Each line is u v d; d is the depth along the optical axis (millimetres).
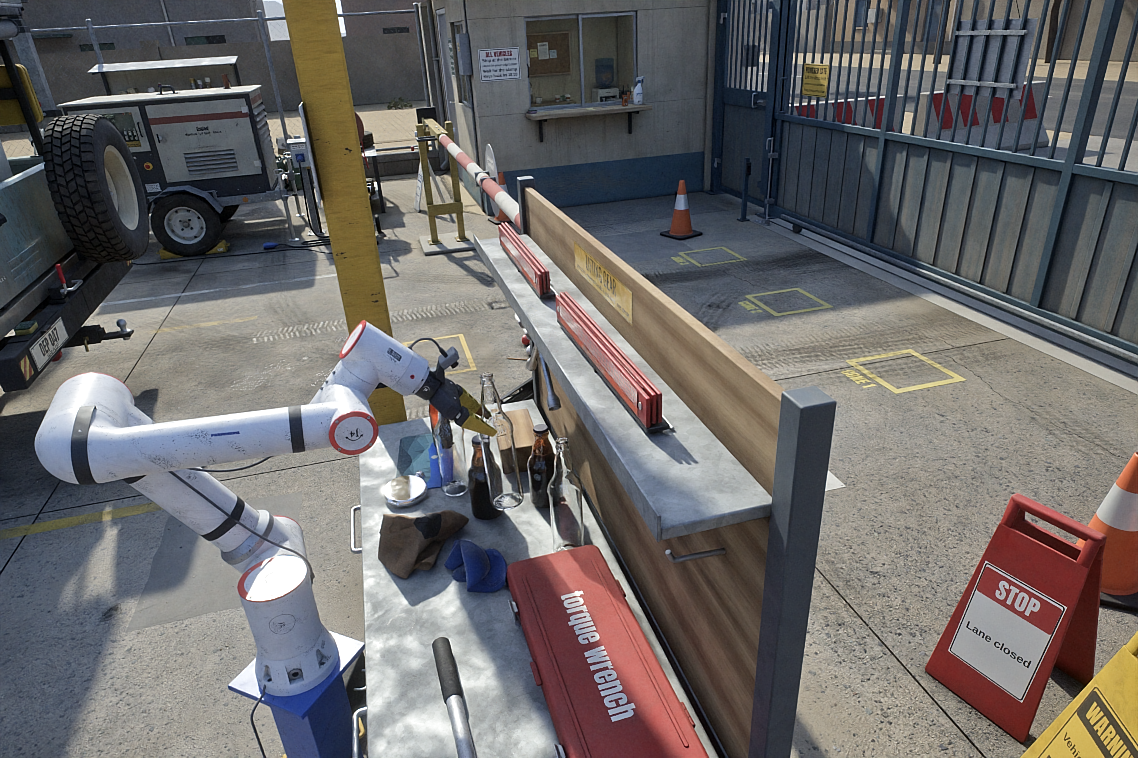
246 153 6967
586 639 1229
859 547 2686
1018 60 4118
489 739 1136
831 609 2415
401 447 1953
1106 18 3567
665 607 1265
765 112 6648
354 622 2479
